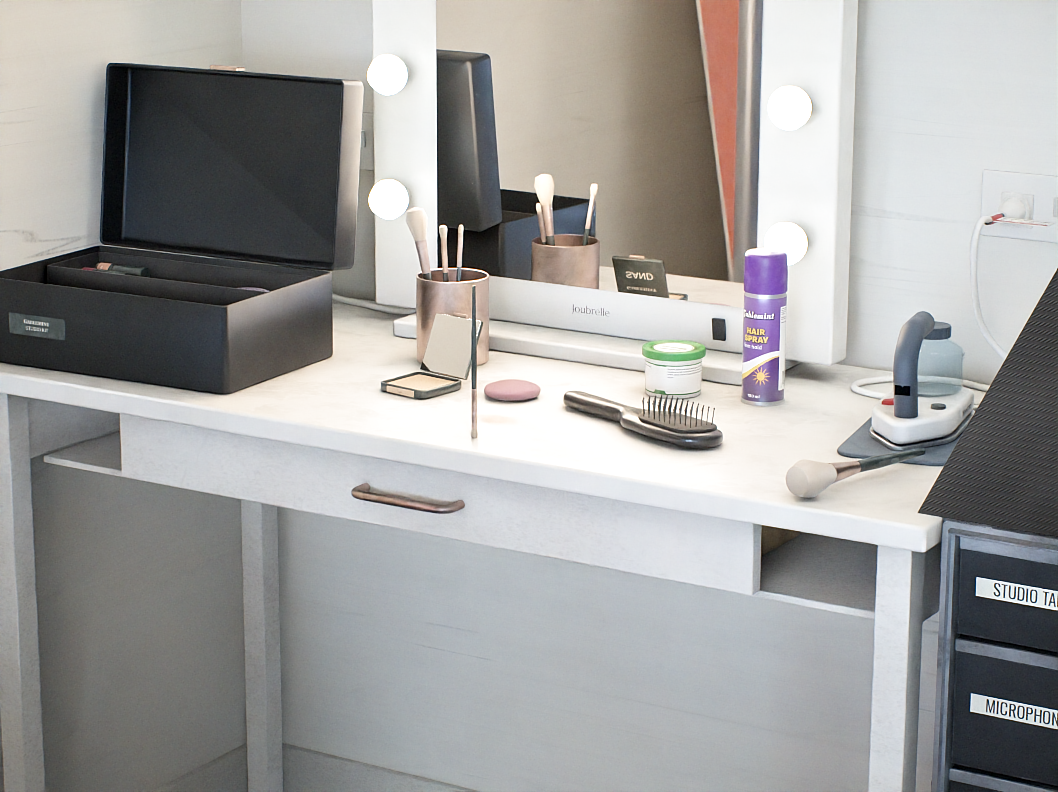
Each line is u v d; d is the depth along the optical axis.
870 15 2.945
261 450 2.861
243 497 2.888
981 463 2.419
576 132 3.035
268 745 3.542
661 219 2.999
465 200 3.136
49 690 3.261
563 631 3.343
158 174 3.189
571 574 3.318
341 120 3.008
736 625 3.205
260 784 3.560
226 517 3.525
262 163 3.115
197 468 2.915
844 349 2.951
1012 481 2.402
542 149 3.064
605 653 3.316
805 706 3.177
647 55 2.965
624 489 2.563
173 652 3.465
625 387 2.914
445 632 3.443
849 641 3.126
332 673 3.560
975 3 2.876
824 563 2.679
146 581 3.397
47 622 3.241
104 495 3.302
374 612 3.499
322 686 3.574
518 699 3.403
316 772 3.596
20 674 3.092
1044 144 2.868
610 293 3.058
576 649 3.338
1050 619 2.404
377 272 3.229
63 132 3.148
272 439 2.787
